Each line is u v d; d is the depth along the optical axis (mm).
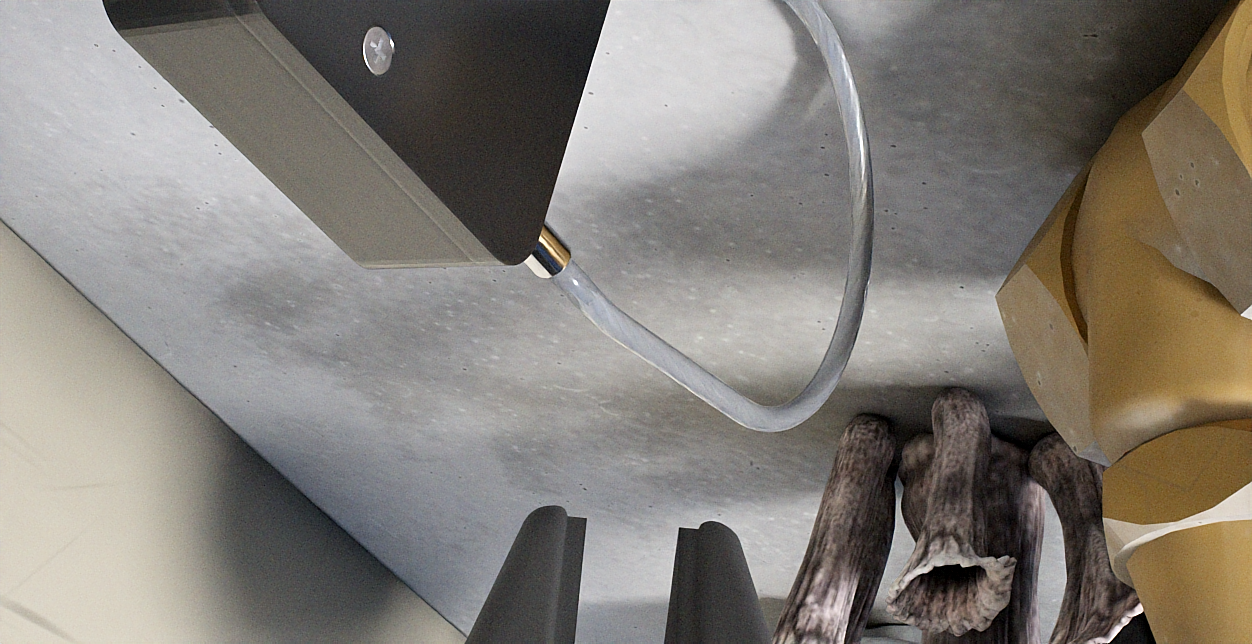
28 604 334
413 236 158
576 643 427
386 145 147
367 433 355
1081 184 216
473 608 424
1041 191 240
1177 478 185
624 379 311
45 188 302
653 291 285
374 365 329
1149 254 194
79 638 345
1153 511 186
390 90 147
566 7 167
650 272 280
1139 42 211
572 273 177
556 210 272
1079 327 210
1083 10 208
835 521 290
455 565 403
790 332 286
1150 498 186
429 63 151
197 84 146
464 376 324
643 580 385
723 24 227
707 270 276
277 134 149
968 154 237
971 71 223
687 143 250
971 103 228
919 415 298
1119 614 241
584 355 308
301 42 139
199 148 280
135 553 358
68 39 263
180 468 368
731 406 201
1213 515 181
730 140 247
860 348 285
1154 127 187
